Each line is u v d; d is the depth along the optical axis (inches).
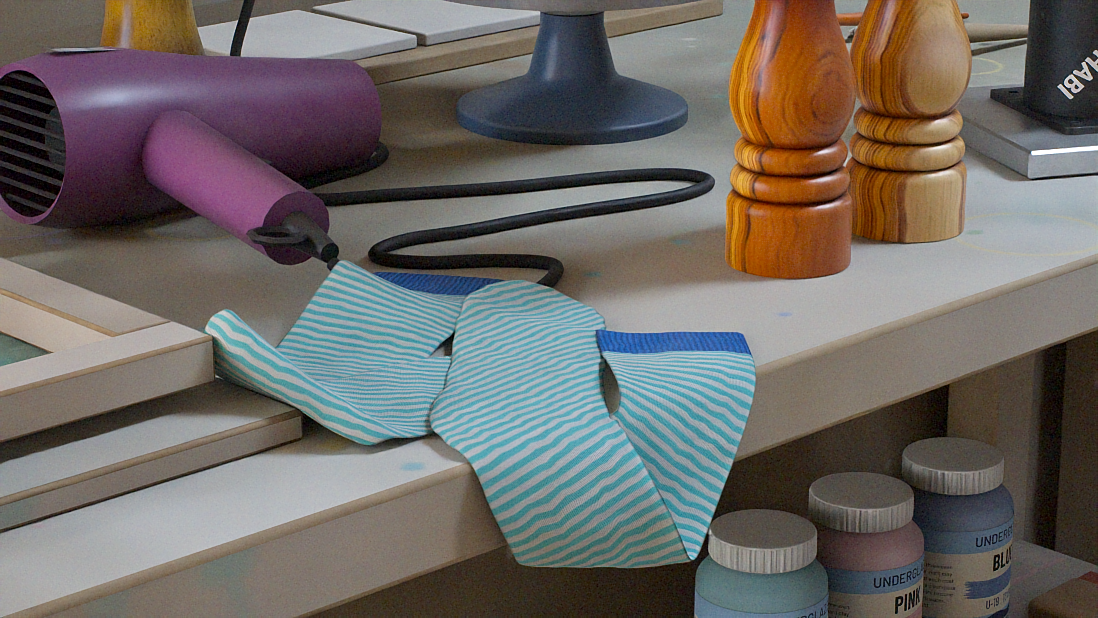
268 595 35.40
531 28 63.52
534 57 56.41
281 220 44.46
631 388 39.76
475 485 37.63
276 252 44.62
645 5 53.04
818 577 73.22
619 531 38.65
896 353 43.72
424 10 63.99
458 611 75.13
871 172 47.90
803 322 43.60
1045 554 87.31
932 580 78.36
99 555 34.44
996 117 54.50
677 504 40.06
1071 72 53.60
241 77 49.68
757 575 72.54
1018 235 48.41
